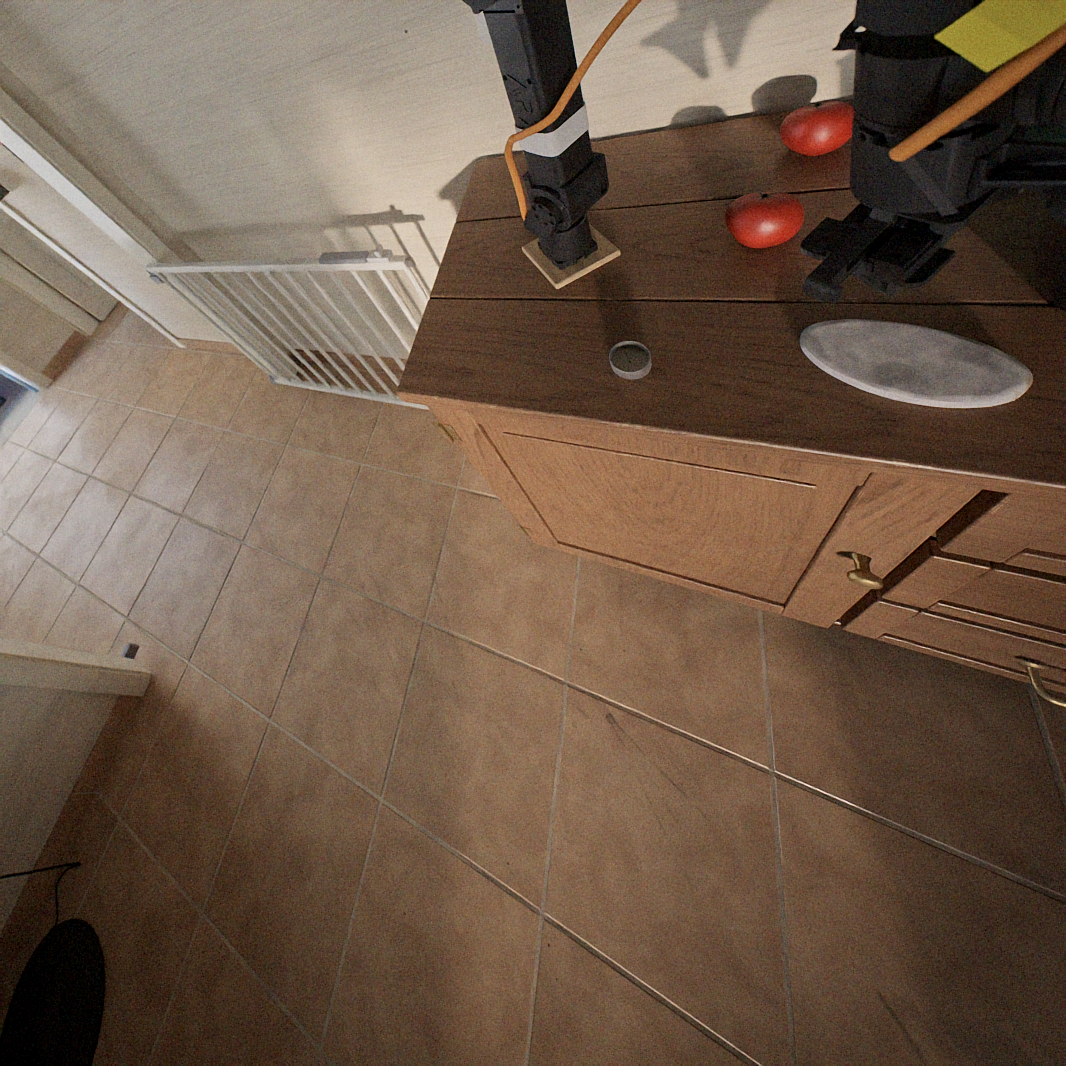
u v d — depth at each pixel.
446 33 0.710
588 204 0.525
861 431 0.388
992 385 0.363
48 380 2.819
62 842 1.219
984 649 0.663
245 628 1.390
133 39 0.934
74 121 1.222
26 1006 1.060
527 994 0.793
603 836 0.861
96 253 1.876
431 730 1.060
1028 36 0.179
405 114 0.850
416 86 0.798
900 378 0.390
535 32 0.395
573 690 0.998
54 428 2.510
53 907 1.171
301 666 1.260
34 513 2.147
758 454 0.427
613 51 0.650
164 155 1.202
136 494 1.934
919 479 0.373
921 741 0.776
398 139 0.900
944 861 0.705
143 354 2.573
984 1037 0.620
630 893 0.810
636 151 0.695
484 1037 0.786
